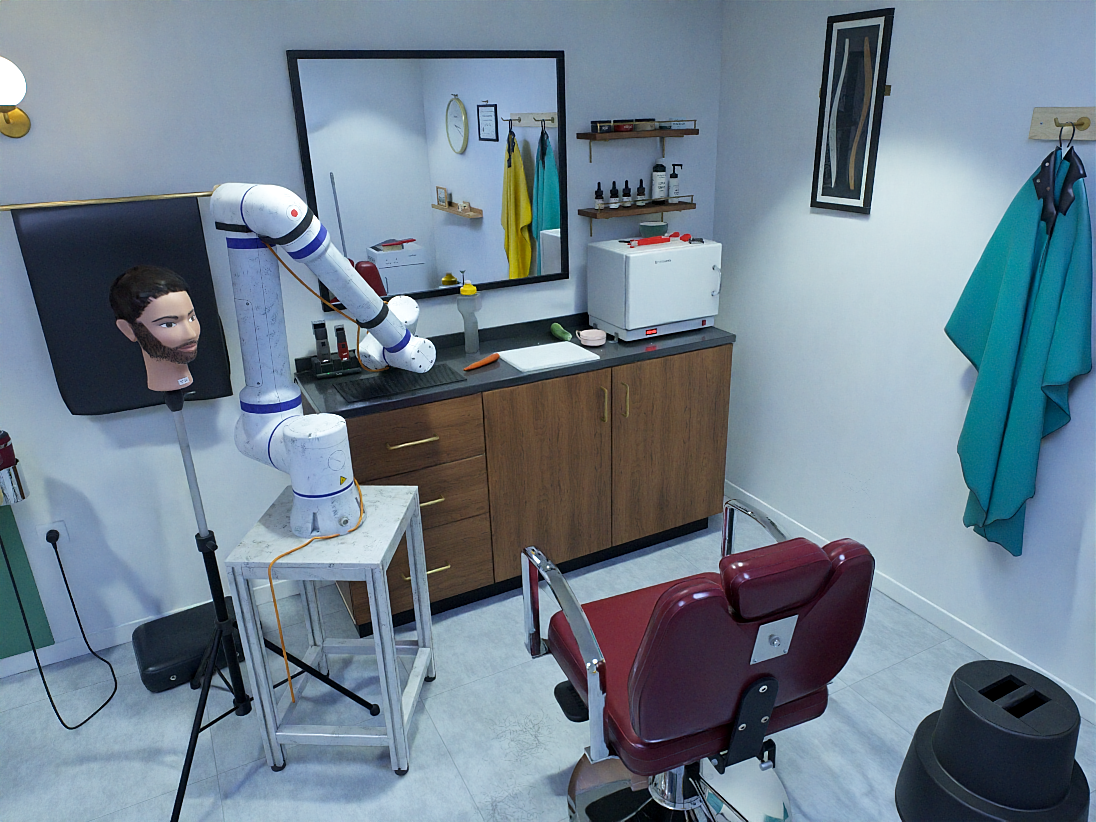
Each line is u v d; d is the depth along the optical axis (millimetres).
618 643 1864
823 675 1667
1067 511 2228
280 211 1818
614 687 1744
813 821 1995
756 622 1466
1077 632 2272
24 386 2367
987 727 1764
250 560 1938
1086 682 2277
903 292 2574
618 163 3059
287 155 2500
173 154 2354
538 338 3026
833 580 1492
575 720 2003
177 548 2739
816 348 2969
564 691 2086
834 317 2860
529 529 2839
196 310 2421
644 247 2891
